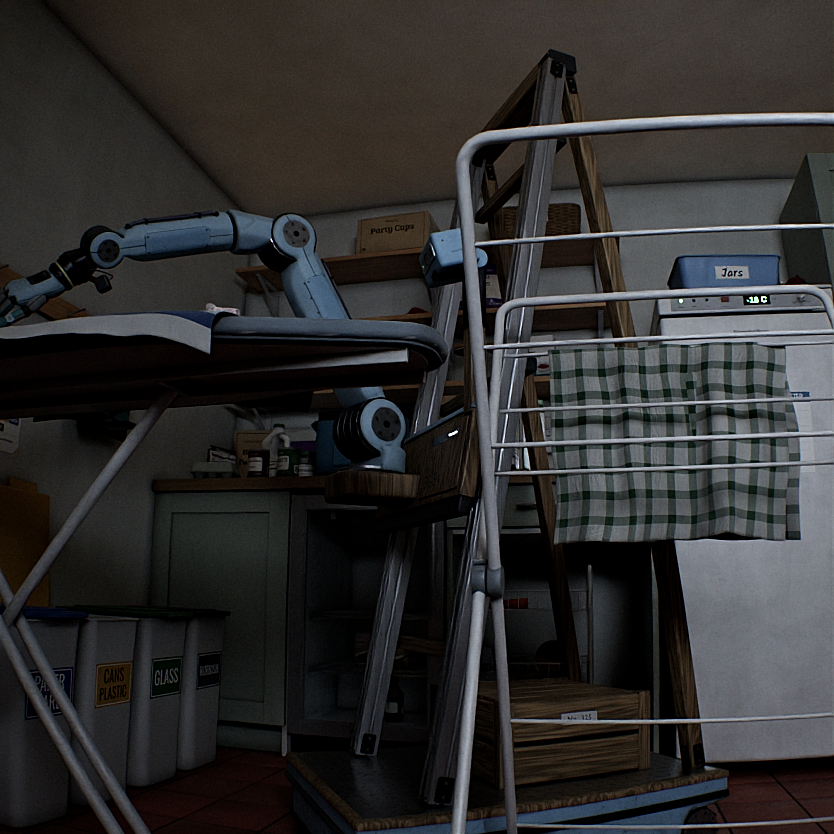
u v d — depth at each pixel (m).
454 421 1.382
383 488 1.455
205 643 2.094
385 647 1.609
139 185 2.443
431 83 2.373
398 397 2.885
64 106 2.019
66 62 2.007
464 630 1.234
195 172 2.826
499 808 1.152
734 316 2.157
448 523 2.270
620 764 1.369
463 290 1.382
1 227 1.791
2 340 0.980
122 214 2.349
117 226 2.322
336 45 2.178
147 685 1.798
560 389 1.179
